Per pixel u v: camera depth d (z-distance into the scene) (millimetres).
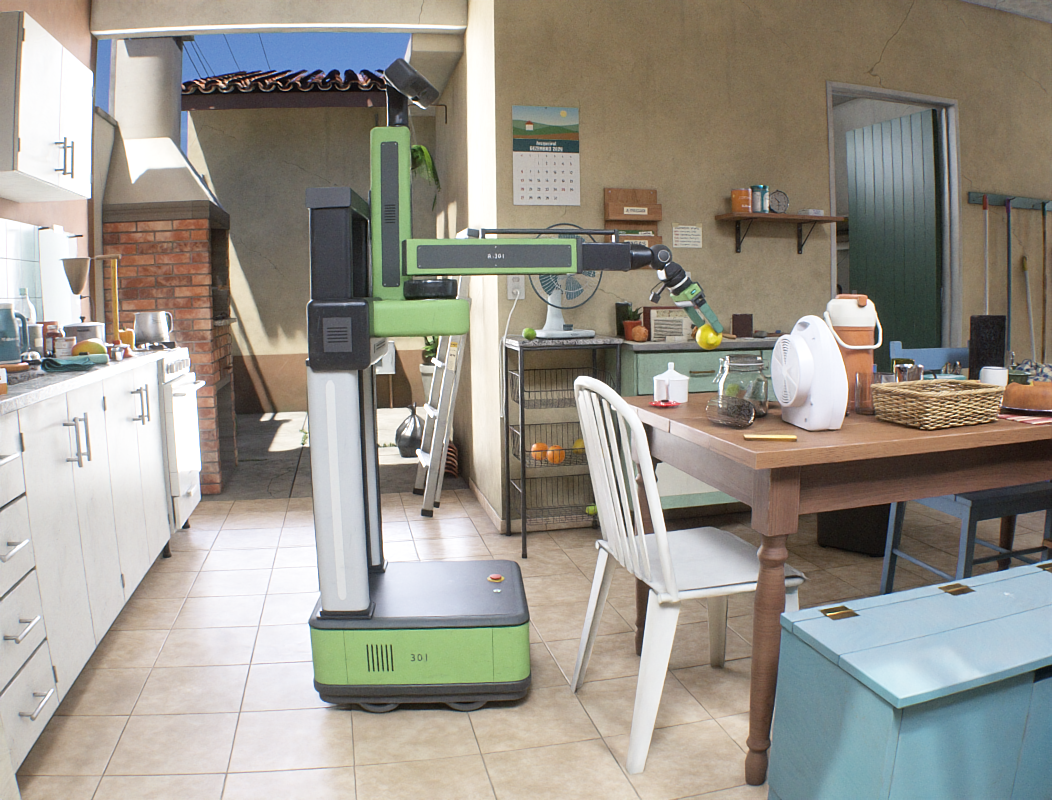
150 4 3705
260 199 7269
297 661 2286
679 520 3758
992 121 4000
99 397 2298
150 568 3065
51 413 1876
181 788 1595
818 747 1333
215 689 2081
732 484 1733
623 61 3515
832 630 1376
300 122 7276
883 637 1327
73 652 1880
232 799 1572
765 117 3691
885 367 4623
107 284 4082
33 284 3036
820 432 1662
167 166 4207
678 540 2077
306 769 1716
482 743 1848
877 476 1609
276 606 2719
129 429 2631
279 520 3820
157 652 2293
